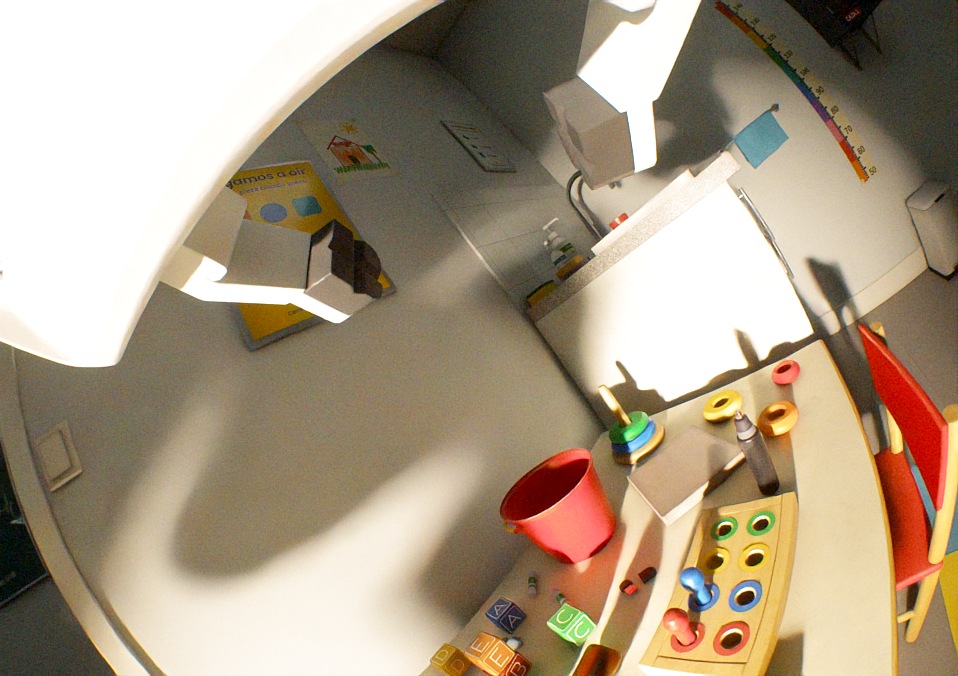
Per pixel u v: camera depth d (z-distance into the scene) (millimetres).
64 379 251
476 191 1060
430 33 1468
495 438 668
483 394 704
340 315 79
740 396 469
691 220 545
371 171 832
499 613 362
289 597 341
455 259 853
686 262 584
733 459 358
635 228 625
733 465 358
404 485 521
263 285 61
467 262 874
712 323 592
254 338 474
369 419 542
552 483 553
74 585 130
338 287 69
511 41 1366
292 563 369
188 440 361
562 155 1520
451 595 465
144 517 272
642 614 264
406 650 379
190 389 391
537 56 1336
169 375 378
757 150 908
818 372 355
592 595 341
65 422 230
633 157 52
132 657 134
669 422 612
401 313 681
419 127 1101
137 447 307
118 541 227
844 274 866
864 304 819
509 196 1175
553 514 402
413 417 590
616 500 508
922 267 518
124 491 267
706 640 165
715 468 371
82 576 152
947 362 281
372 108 1000
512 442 687
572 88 51
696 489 365
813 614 115
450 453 597
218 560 311
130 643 150
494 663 257
